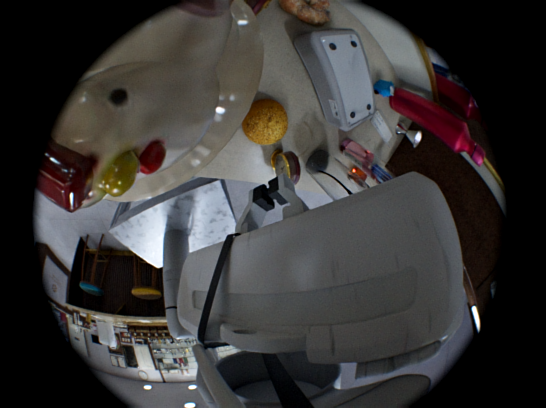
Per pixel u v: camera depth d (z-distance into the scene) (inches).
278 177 4.27
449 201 8.24
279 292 2.39
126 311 31.38
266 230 3.19
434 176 9.92
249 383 2.45
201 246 20.88
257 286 2.71
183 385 56.30
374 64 4.92
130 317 24.87
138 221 12.74
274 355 2.85
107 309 25.29
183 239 16.23
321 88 6.12
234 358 2.74
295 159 8.59
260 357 3.15
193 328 2.70
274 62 4.89
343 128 7.84
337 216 2.32
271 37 3.44
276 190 4.07
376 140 12.10
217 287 3.38
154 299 42.83
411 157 12.56
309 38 2.91
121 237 12.72
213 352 8.50
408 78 4.52
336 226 2.27
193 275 4.31
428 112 4.65
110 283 33.62
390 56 3.52
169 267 12.80
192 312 3.48
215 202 15.95
